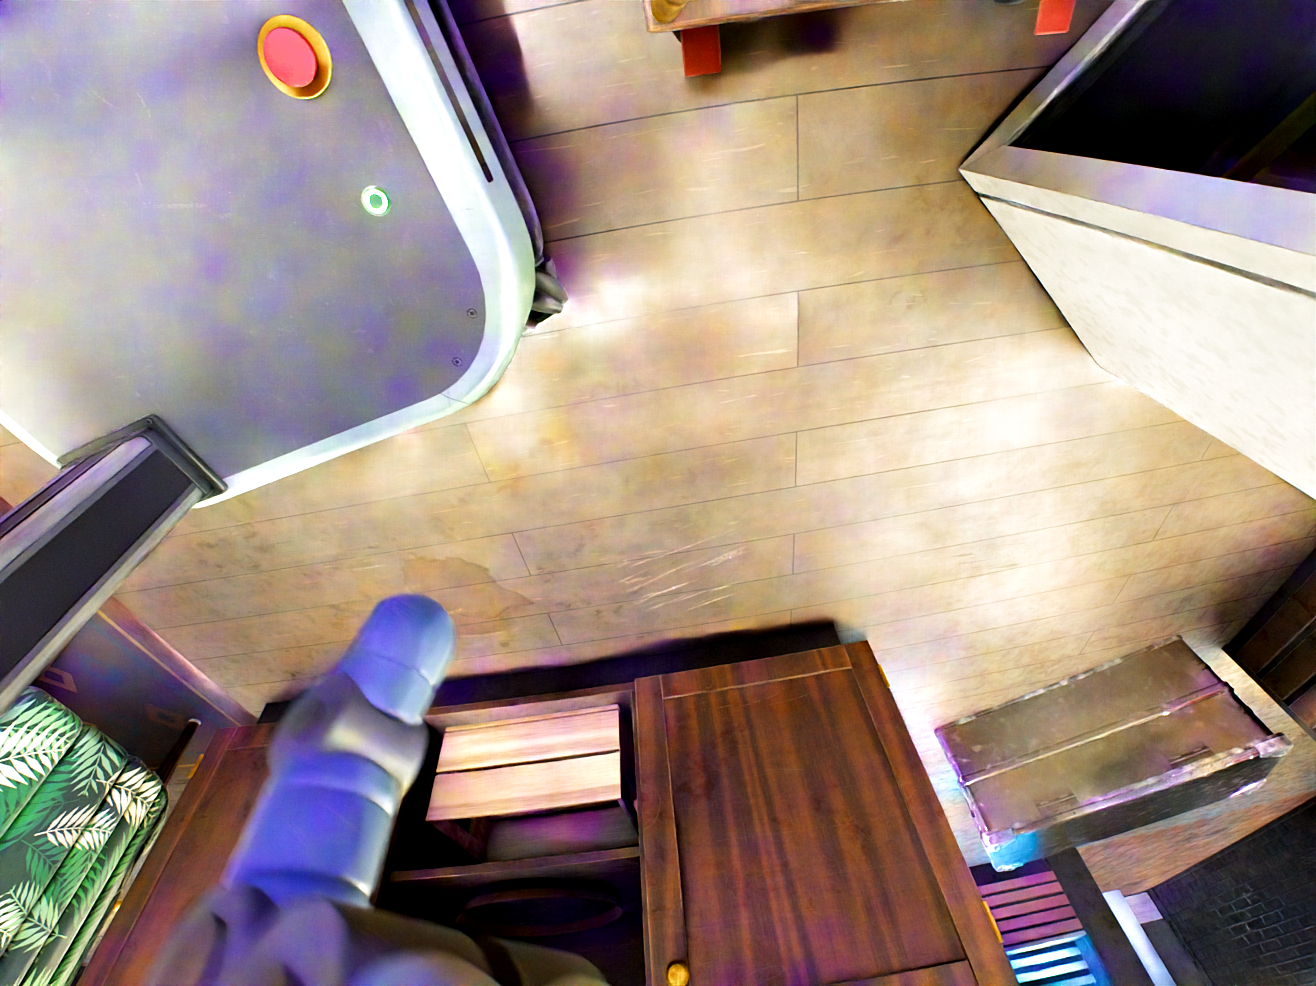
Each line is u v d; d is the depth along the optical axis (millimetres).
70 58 300
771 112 575
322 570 959
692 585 1062
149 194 353
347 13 305
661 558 1007
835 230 662
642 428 825
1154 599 1270
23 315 394
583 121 567
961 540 1051
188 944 58
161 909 826
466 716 1108
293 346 436
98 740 874
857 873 757
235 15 298
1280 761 2373
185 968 55
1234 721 1208
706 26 423
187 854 899
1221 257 349
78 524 382
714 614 1127
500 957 53
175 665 1102
